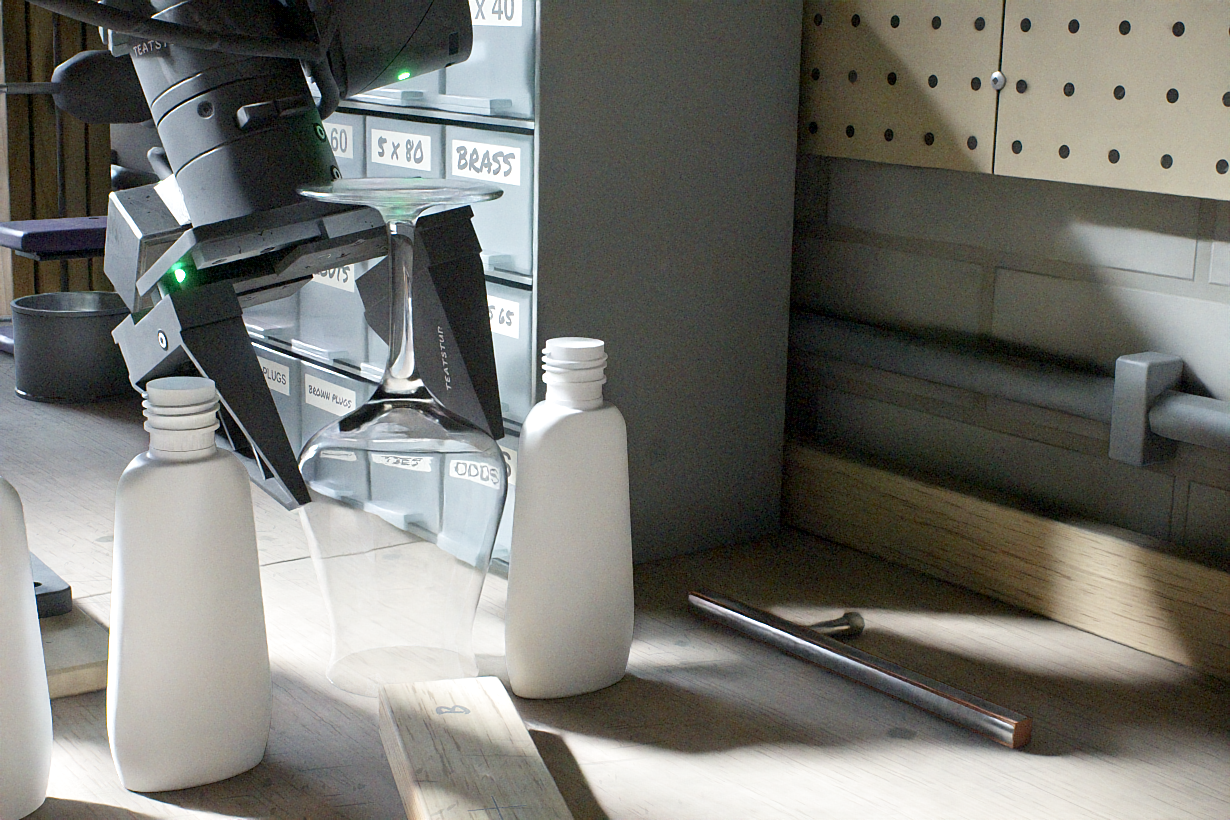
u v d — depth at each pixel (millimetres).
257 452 665
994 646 749
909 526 845
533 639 671
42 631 705
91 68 1025
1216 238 718
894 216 859
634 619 772
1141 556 739
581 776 613
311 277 727
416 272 719
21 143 1508
